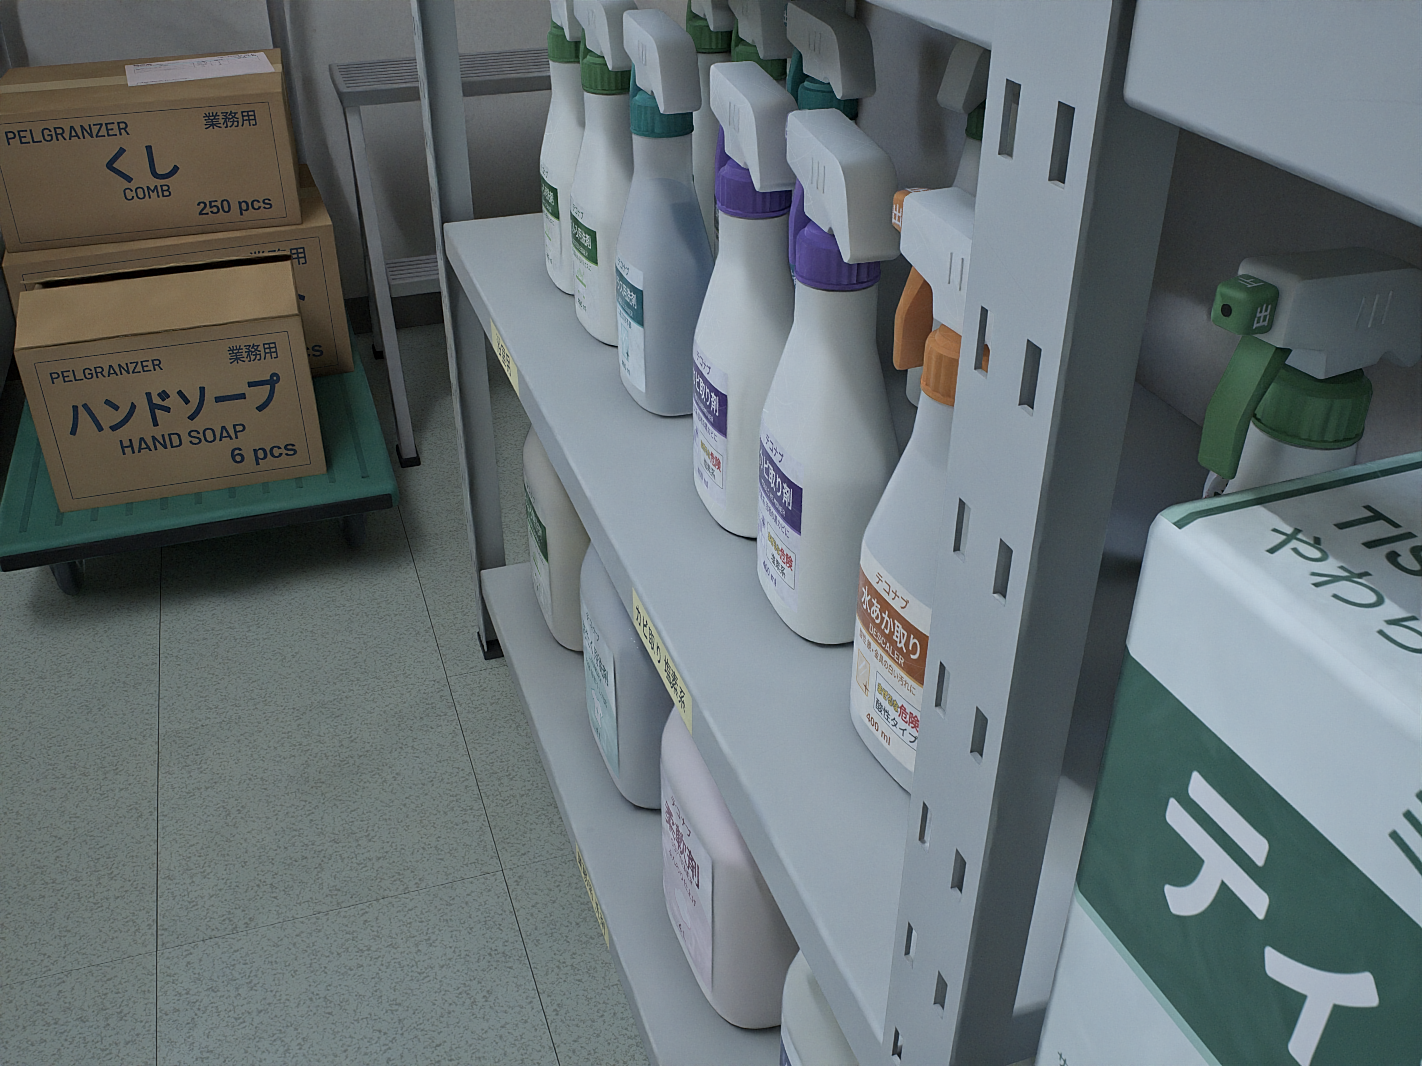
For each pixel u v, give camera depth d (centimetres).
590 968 110.3
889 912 50.4
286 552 165.7
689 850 87.6
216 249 165.2
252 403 148.4
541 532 123.2
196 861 120.5
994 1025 42.3
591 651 109.0
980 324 29.9
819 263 57.4
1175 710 27.7
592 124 90.2
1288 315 41.5
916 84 116.9
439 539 168.4
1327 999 24.8
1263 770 25.4
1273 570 25.1
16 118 152.7
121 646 148.7
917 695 52.9
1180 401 89.5
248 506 149.4
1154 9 22.7
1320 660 23.4
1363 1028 24.0
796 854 53.0
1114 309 29.2
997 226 28.4
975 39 28.5
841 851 53.2
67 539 143.8
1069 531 32.2
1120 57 26.0
